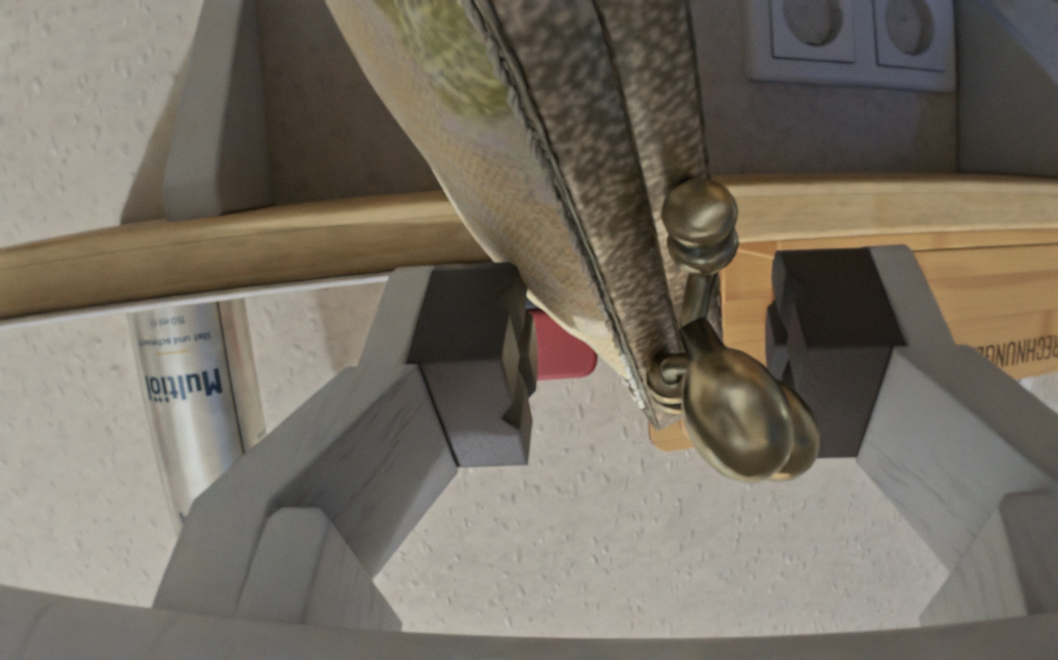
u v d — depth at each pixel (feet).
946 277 0.819
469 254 0.645
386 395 0.212
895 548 1.523
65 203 0.966
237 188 0.747
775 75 1.150
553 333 0.967
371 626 0.200
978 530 0.188
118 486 1.089
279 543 0.175
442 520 1.239
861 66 1.183
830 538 1.463
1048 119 1.060
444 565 1.261
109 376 1.045
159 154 0.986
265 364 1.102
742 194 0.693
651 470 1.312
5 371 0.999
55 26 0.894
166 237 0.578
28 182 0.942
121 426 1.068
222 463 0.812
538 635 1.346
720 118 1.176
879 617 1.570
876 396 0.216
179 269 0.588
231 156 0.723
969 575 0.166
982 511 0.184
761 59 1.137
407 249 0.631
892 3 1.197
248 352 0.840
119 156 0.971
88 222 0.982
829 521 1.449
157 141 0.980
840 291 0.217
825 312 0.212
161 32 0.940
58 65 0.911
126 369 1.050
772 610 1.474
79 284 0.568
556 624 1.349
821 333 0.206
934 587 1.596
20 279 0.553
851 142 1.246
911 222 0.749
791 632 1.506
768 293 0.911
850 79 1.184
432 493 0.252
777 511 1.407
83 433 1.055
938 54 1.210
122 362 1.045
